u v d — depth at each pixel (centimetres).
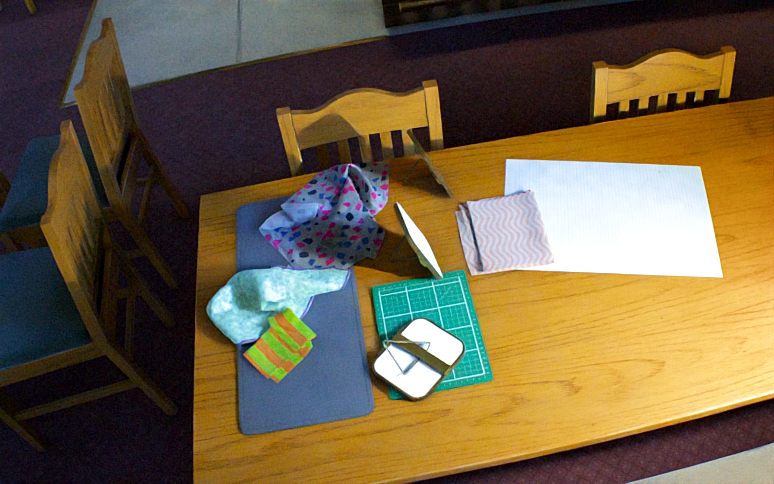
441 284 130.1
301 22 334.4
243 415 116.9
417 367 118.4
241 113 292.4
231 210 149.2
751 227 130.5
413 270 133.3
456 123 272.5
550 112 271.0
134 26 355.3
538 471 180.0
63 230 148.1
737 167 141.3
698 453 176.7
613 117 265.6
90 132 181.1
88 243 170.1
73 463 195.0
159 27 350.4
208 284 136.7
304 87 299.0
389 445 110.9
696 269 125.8
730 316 118.3
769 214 132.1
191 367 213.2
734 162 142.3
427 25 320.0
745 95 267.2
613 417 109.3
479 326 123.3
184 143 284.2
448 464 107.7
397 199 145.7
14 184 211.1
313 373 120.8
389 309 127.8
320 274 133.3
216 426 116.3
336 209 143.8
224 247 142.5
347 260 136.1
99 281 192.7
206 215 149.1
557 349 118.7
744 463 130.3
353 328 126.0
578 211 138.2
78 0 388.1
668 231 132.3
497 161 149.8
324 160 162.2
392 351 121.0
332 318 127.9
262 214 146.9
